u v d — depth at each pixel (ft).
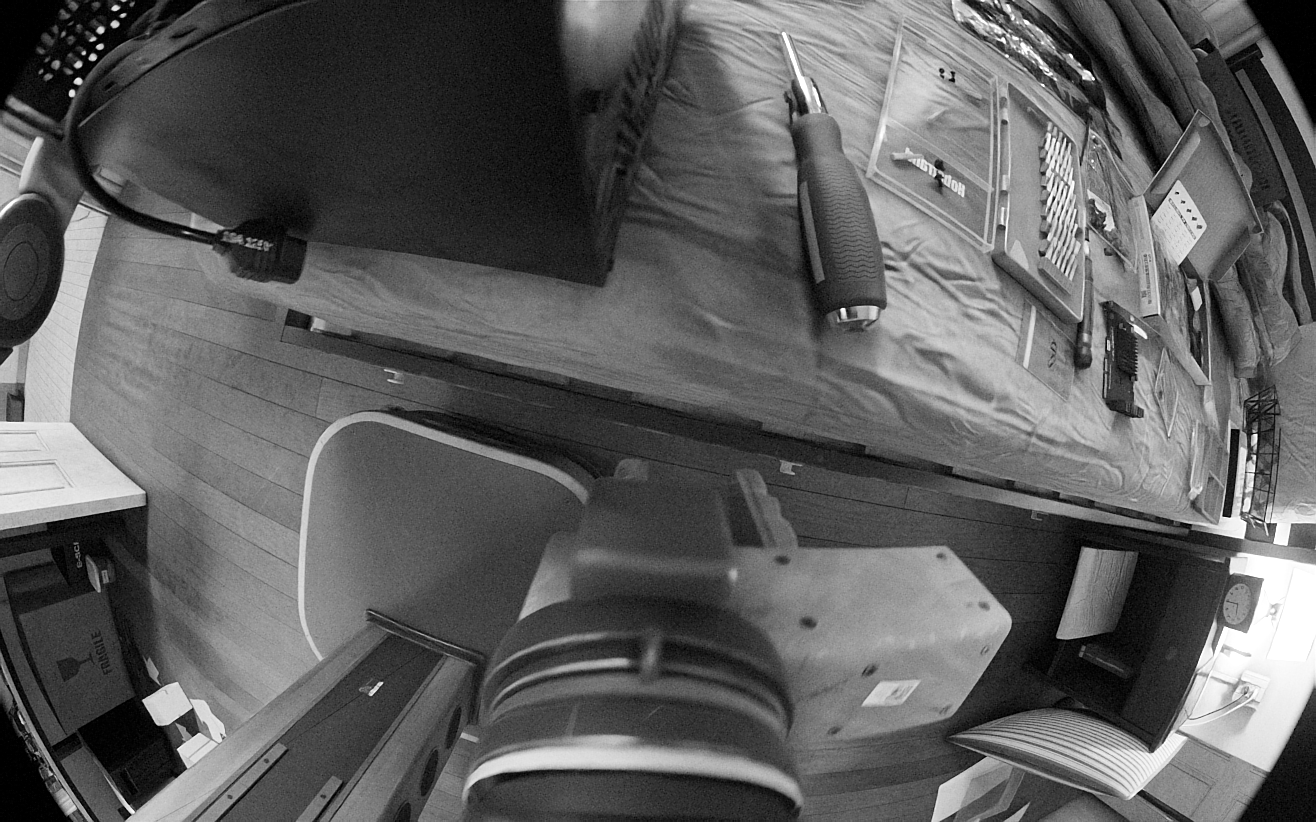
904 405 0.774
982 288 0.770
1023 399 0.771
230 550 2.308
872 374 0.754
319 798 0.582
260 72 0.169
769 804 0.164
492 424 2.473
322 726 0.849
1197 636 0.978
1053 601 2.698
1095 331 0.797
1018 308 0.776
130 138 0.178
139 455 2.229
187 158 0.269
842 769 2.546
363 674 1.190
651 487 0.349
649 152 0.733
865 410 0.788
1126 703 1.389
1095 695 1.782
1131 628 2.140
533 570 1.634
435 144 0.297
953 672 0.288
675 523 0.299
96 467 1.860
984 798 2.638
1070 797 2.770
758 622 0.299
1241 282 0.722
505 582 1.626
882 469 1.487
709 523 0.303
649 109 0.604
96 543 2.010
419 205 0.434
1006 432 0.786
